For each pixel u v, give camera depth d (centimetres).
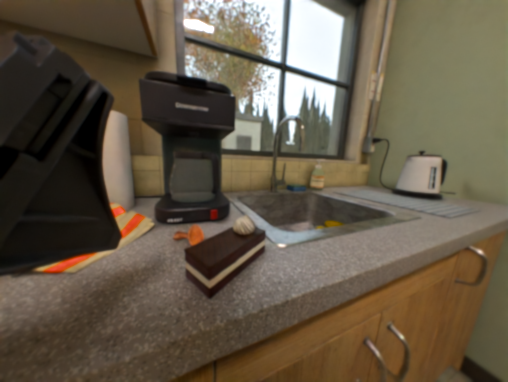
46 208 8.0
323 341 27.8
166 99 30.7
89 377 10.6
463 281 49.3
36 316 14.2
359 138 106.1
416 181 75.3
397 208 55.3
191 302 16.1
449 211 51.4
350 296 21.3
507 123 65.1
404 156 96.5
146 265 21.5
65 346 12.0
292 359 25.3
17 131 6.0
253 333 15.7
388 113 103.5
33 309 14.9
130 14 40.5
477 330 73.5
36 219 6.8
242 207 49.9
